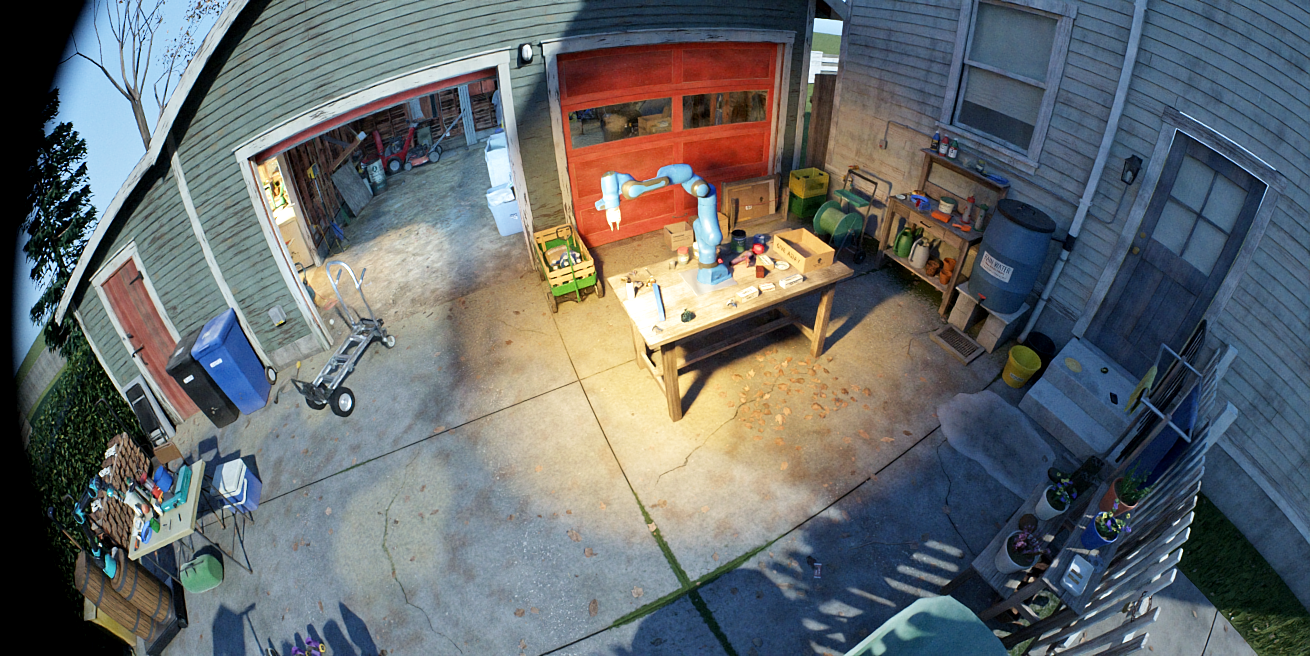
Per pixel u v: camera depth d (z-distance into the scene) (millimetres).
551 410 2821
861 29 4041
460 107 7604
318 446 2167
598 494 2372
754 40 3961
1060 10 2270
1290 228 1326
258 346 2329
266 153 1823
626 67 3579
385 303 3579
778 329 3663
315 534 1654
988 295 3332
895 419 2971
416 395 2744
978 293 3369
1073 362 2997
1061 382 2958
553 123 3384
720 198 5160
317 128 2099
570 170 3876
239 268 1939
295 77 1648
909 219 3931
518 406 2811
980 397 3158
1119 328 2904
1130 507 1412
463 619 1614
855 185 5050
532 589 1849
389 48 2105
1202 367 2230
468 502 2174
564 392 2960
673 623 1830
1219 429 1520
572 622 1752
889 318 3879
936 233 3719
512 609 1735
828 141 5150
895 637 1449
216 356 1677
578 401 2909
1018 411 3049
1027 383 3301
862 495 2491
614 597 1899
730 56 4091
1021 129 3489
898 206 3990
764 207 5161
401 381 2826
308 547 1563
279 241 2202
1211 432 1571
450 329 3367
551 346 3315
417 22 2137
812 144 5139
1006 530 1840
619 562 2059
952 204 3766
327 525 1740
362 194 5554
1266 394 1701
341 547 1670
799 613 1915
